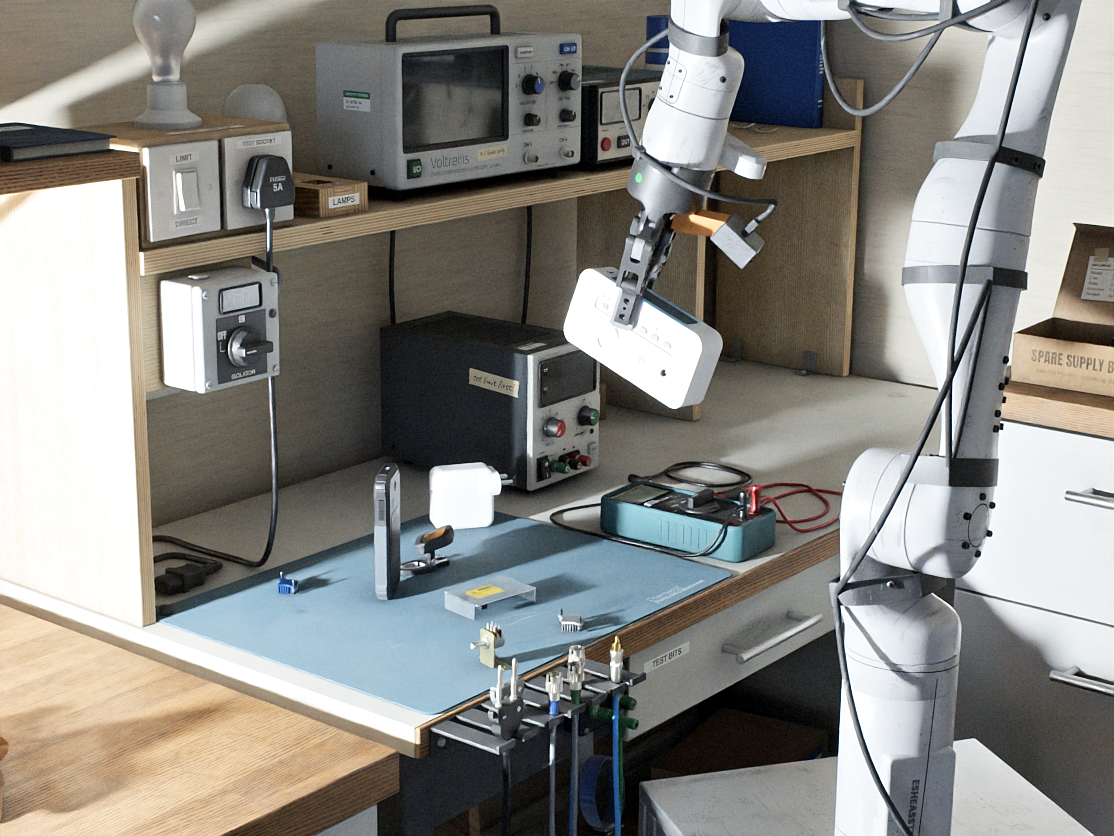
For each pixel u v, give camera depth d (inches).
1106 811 84.88
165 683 67.96
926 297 58.80
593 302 74.16
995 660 86.82
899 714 60.75
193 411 87.01
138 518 71.93
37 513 75.69
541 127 87.03
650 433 100.09
